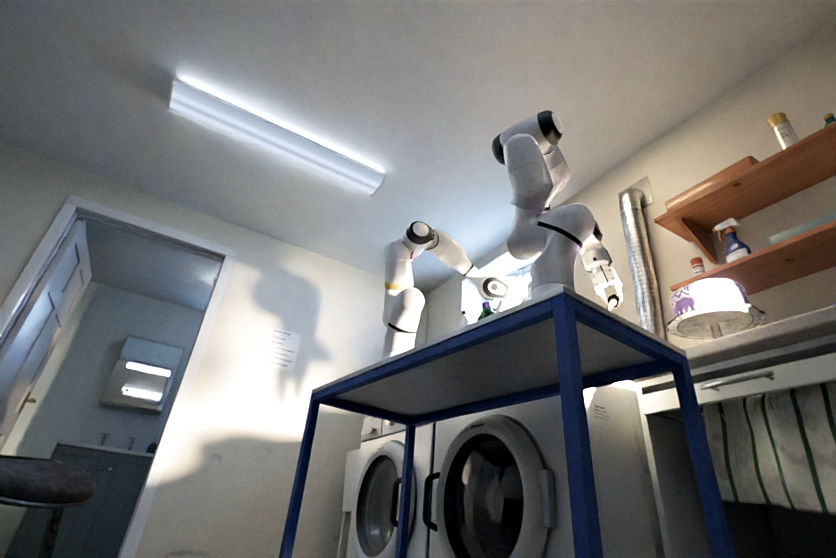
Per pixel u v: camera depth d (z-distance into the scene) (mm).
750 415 1186
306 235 3445
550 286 1131
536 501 1234
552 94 2222
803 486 1040
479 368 1255
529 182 1256
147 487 2467
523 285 1921
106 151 2828
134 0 1988
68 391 3980
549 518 1194
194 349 2877
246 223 3373
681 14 1853
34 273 2612
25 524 3174
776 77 1945
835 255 1490
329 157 2645
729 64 2018
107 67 2297
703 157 2122
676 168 2232
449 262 1942
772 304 1670
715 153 2076
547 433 1334
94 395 4062
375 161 2713
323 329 3405
